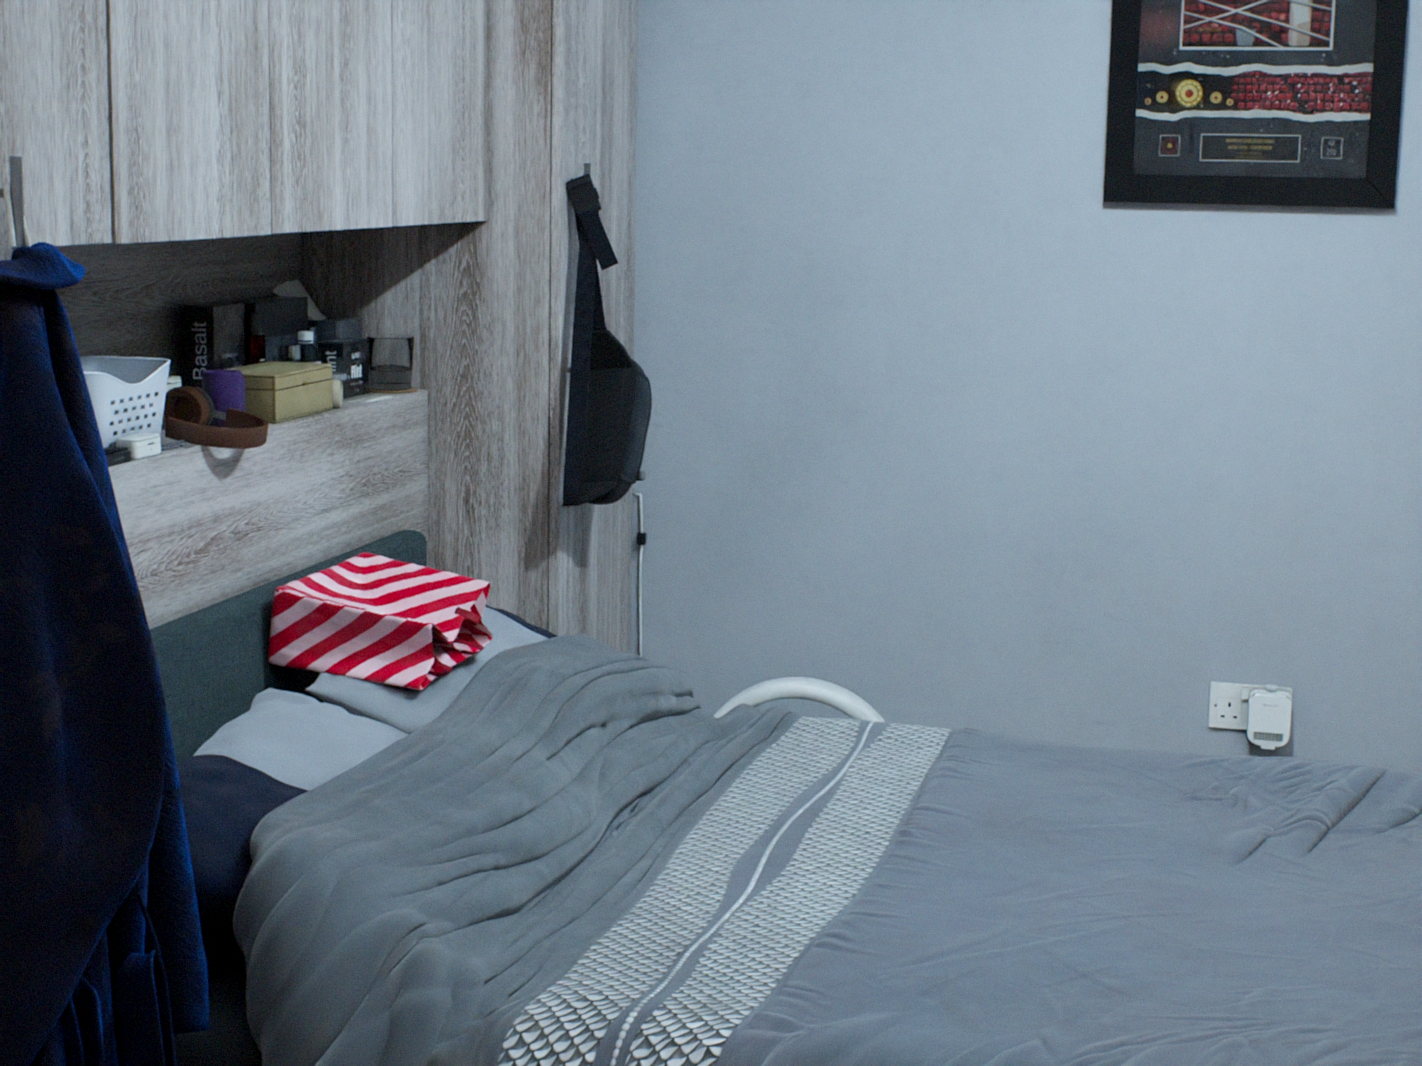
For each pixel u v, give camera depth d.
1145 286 4.000
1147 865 2.937
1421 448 3.919
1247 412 3.987
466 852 2.639
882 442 4.168
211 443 3.100
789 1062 2.266
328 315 3.923
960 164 4.053
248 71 2.930
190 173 2.795
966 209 4.062
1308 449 3.970
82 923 2.116
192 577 3.100
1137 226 3.988
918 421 4.145
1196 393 4.006
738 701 4.065
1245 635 4.048
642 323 4.255
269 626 3.196
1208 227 3.956
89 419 2.185
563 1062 2.307
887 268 4.116
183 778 2.633
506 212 3.809
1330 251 3.909
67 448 2.110
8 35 2.390
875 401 4.160
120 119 2.624
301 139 3.095
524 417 3.857
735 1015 2.355
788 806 3.123
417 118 3.489
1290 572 4.010
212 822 2.534
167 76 2.725
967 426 4.122
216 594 3.173
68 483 2.108
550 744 3.031
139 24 2.653
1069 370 4.058
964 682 4.197
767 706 4.306
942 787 3.189
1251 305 3.958
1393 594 3.969
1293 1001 2.398
